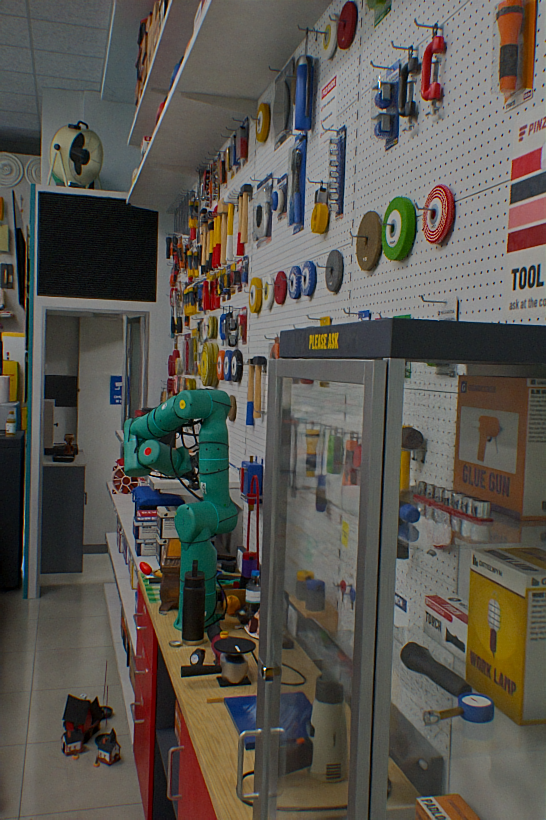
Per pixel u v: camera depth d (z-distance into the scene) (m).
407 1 1.921
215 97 3.354
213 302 4.238
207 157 4.368
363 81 2.192
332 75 2.450
